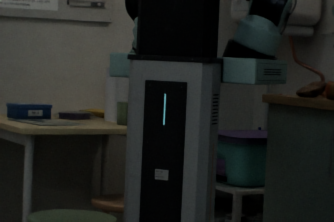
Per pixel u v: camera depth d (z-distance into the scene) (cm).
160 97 265.4
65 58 402.0
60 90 402.2
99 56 410.0
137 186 270.4
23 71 392.9
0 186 392.2
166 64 264.3
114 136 417.2
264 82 270.0
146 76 267.4
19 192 396.7
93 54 408.5
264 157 375.0
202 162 261.9
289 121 328.0
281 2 272.9
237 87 447.7
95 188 414.7
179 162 263.6
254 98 452.9
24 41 391.9
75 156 408.5
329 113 306.7
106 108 375.4
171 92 263.8
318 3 393.8
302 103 315.9
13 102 391.9
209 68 260.1
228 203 424.8
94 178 414.0
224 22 440.8
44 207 403.2
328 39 398.7
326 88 311.3
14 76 391.1
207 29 260.9
